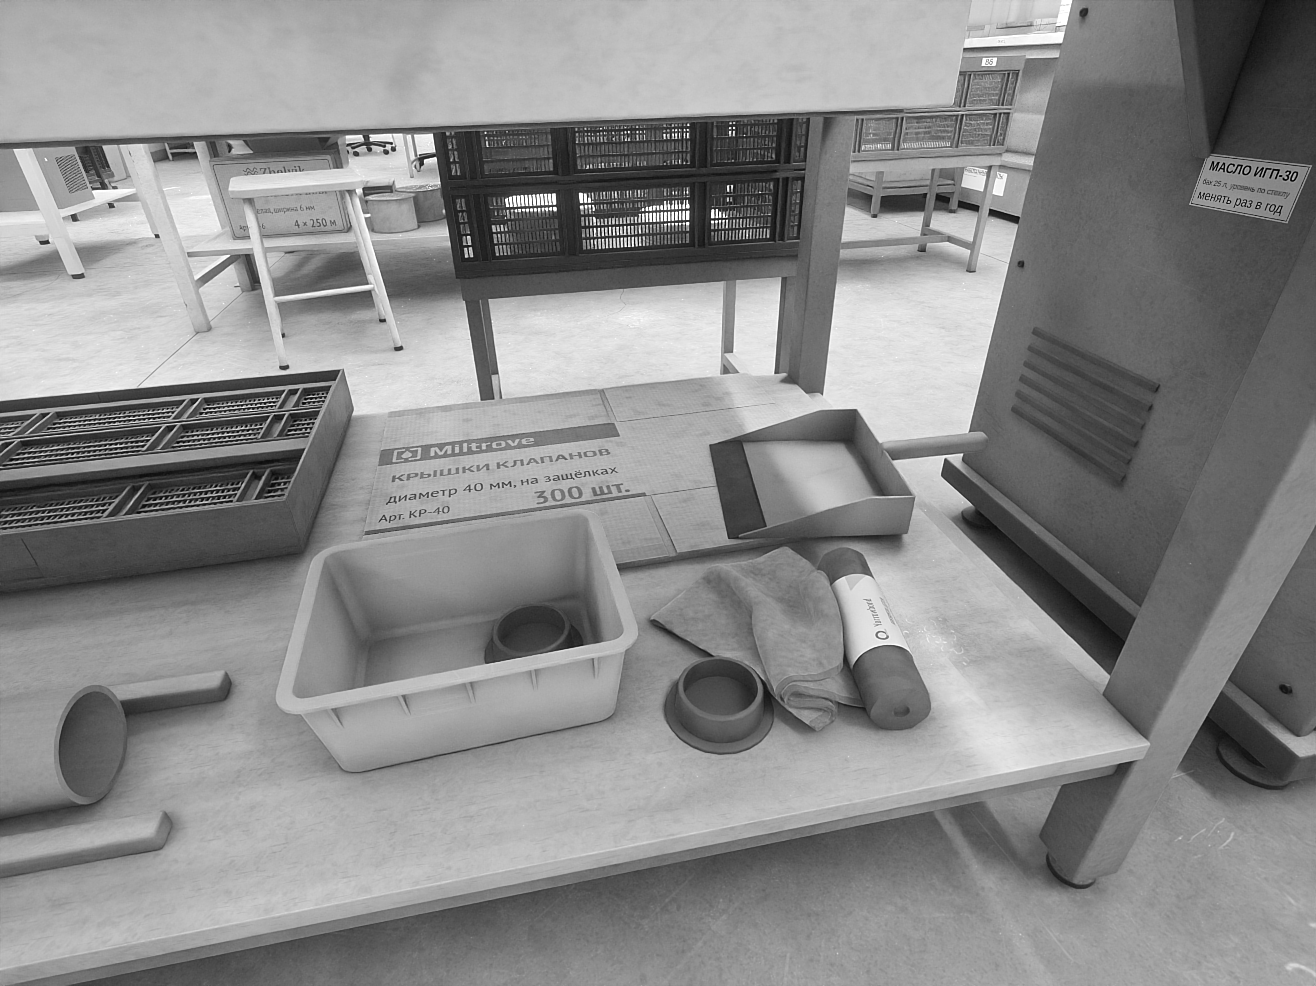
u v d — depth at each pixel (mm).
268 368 1956
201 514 738
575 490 892
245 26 222
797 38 253
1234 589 481
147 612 719
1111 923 655
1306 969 618
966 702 594
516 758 556
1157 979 614
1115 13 813
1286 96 648
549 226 1201
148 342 2175
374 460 991
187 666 652
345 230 2364
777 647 601
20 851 479
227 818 517
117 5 214
